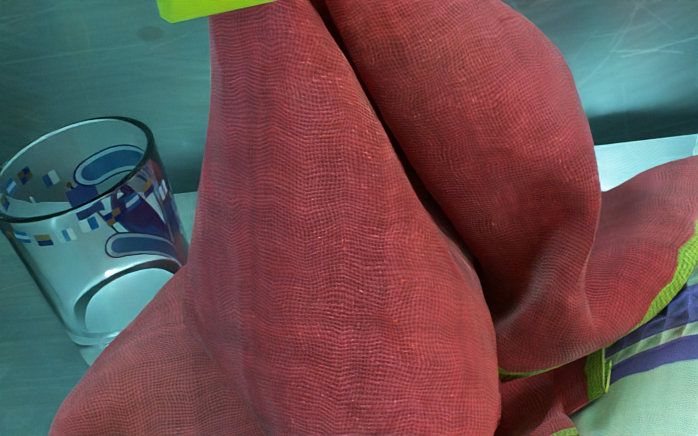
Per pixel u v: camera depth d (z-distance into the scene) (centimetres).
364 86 42.6
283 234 38.9
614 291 42.4
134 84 57.5
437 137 40.3
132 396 45.2
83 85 58.0
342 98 38.2
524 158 40.4
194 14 29.9
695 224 44.5
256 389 40.3
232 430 44.4
